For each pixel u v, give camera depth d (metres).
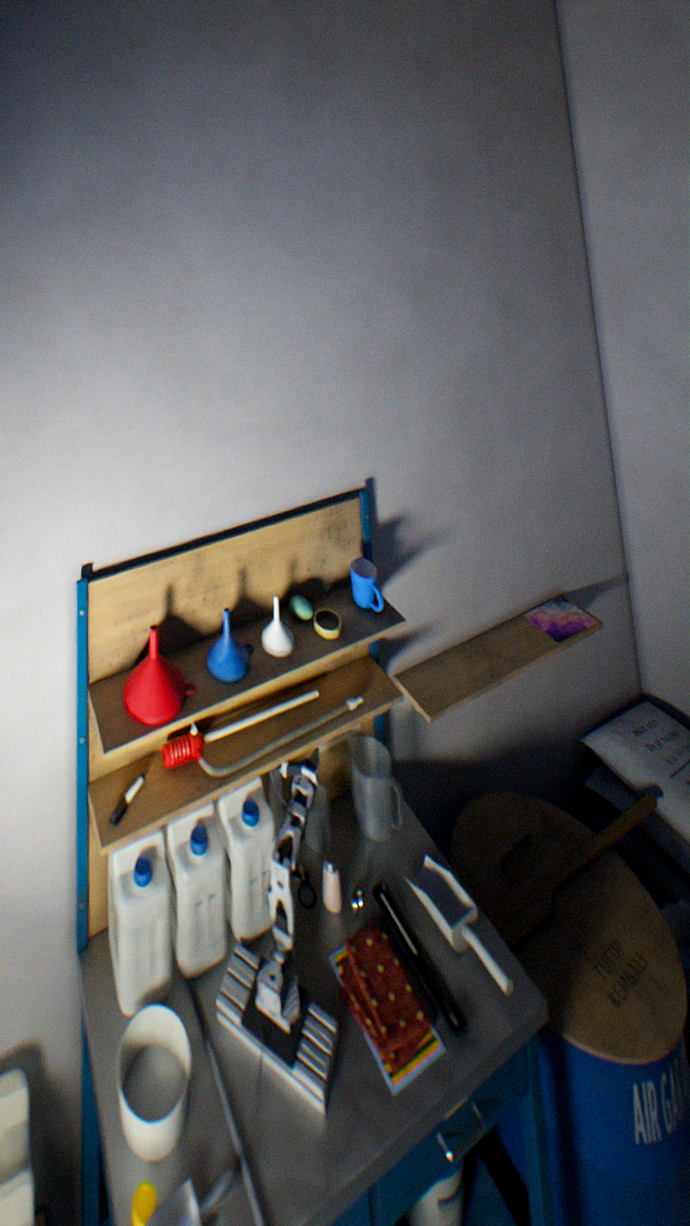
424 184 2.418
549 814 1.977
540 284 2.606
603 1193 1.430
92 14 1.942
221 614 1.789
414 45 2.511
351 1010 1.383
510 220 2.590
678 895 1.977
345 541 1.995
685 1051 1.540
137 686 1.553
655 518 2.464
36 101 1.825
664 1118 1.445
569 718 2.314
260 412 1.975
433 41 2.561
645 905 1.731
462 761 2.091
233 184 2.061
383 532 2.098
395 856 1.690
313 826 1.772
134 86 1.965
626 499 2.572
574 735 2.311
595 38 2.756
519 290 2.549
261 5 2.221
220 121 2.077
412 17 2.531
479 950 1.445
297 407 2.034
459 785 2.072
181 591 1.752
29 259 1.748
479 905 1.741
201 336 1.930
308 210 2.171
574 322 2.659
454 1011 1.376
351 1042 1.335
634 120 2.586
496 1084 1.339
